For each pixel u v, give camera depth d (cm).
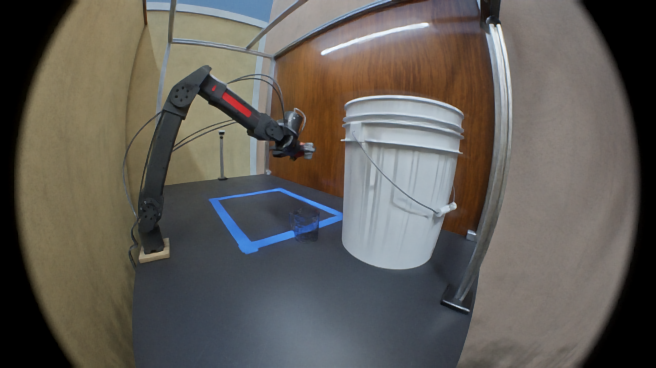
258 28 161.6
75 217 24.8
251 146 198.9
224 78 156.2
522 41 25.6
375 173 34.7
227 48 93.5
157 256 28.8
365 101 33.5
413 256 36.0
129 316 43.9
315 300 28.0
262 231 51.2
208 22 119.9
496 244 45.2
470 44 38.0
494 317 41.7
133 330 11.2
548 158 29.6
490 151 42.2
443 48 45.4
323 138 93.5
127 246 79.1
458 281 30.2
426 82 53.4
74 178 26.2
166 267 27.8
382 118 31.7
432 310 24.1
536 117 30.7
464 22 36.2
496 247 45.1
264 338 19.2
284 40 117.1
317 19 90.1
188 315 19.1
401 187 32.6
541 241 31.9
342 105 82.0
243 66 166.6
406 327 21.5
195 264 31.7
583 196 18.8
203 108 149.9
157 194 29.4
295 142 57.3
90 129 37.6
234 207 67.4
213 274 30.3
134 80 89.1
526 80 30.0
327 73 85.6
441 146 29.9
